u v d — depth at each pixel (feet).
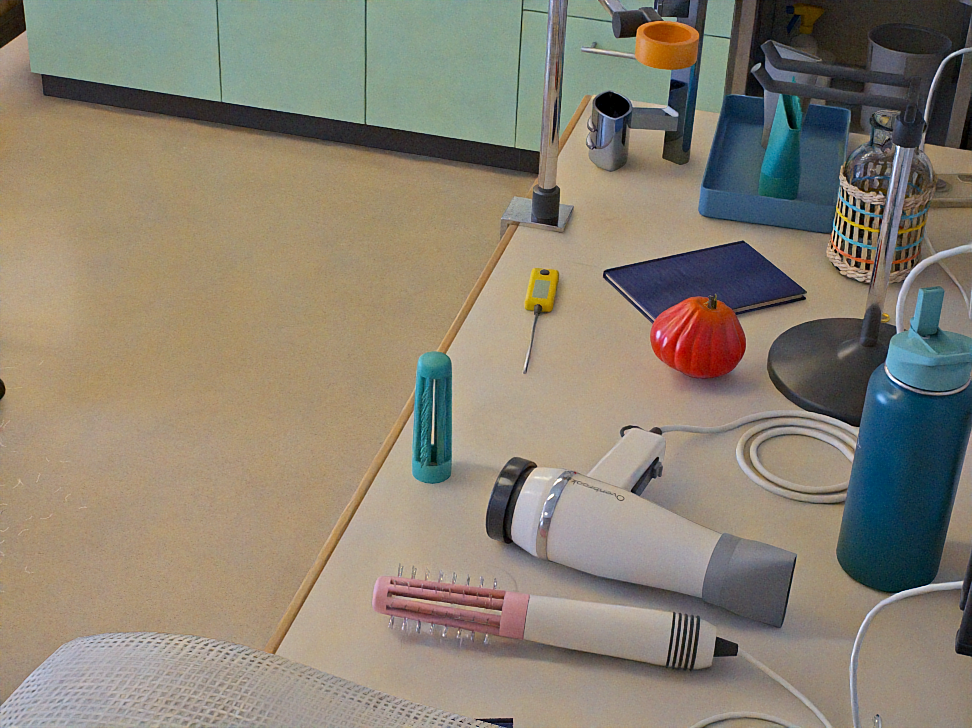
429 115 12.860
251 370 10.587
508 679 4.570
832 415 5.661
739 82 12.101
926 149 7.498
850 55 13.557
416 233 12.174
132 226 12.092
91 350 10.706
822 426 5.610
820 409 5.677
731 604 4.731
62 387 10.345
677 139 7.215
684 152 7.236
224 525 9.281
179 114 13.648
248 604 8.744
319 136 13.403
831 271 6.535
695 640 4.542
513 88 12.557
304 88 13.030
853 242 6.390
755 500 5.286
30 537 9.128
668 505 5.246
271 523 9.312
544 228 6.715
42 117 13.551
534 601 4.616
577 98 12.460
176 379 10.468
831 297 6.366
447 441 5.253
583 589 4.895
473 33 12.417
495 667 4.607
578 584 4.913
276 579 8.919
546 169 6.645
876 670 4.657
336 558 4.968
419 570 4.937
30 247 11.779
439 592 4.629
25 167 12.802
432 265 11.792
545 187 6.689
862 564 4.920
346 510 5.162
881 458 4.724
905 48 12.479
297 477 9.674
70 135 13.296
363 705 3.335
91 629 8.538
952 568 5.043
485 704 4.487
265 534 9.230
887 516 4.795
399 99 12.858
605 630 4.567
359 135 13.301
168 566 8.972
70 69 13.512
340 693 3.357
